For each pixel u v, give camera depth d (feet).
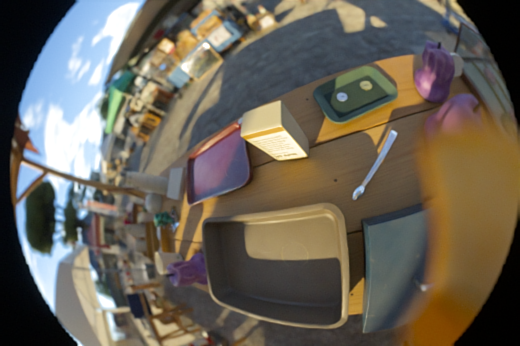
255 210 0.988
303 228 0.782
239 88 6.284
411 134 0.552
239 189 1.103
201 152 1.470
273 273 0.795
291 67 4.917
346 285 0.447
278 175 0.958
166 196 1.817
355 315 2.008
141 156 16.034
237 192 1.107
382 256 0.348
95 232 11.192
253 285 0.837
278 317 0.552
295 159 0.912
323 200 0.774
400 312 0.207
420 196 0.477
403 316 0.187
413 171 0.524
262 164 1.055
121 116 12.450
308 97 0.970
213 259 0.935
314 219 0.763
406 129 0.573
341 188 0.735
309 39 4.848
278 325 2.871
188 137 7.786
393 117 0.627
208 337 3.211
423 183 0.477
